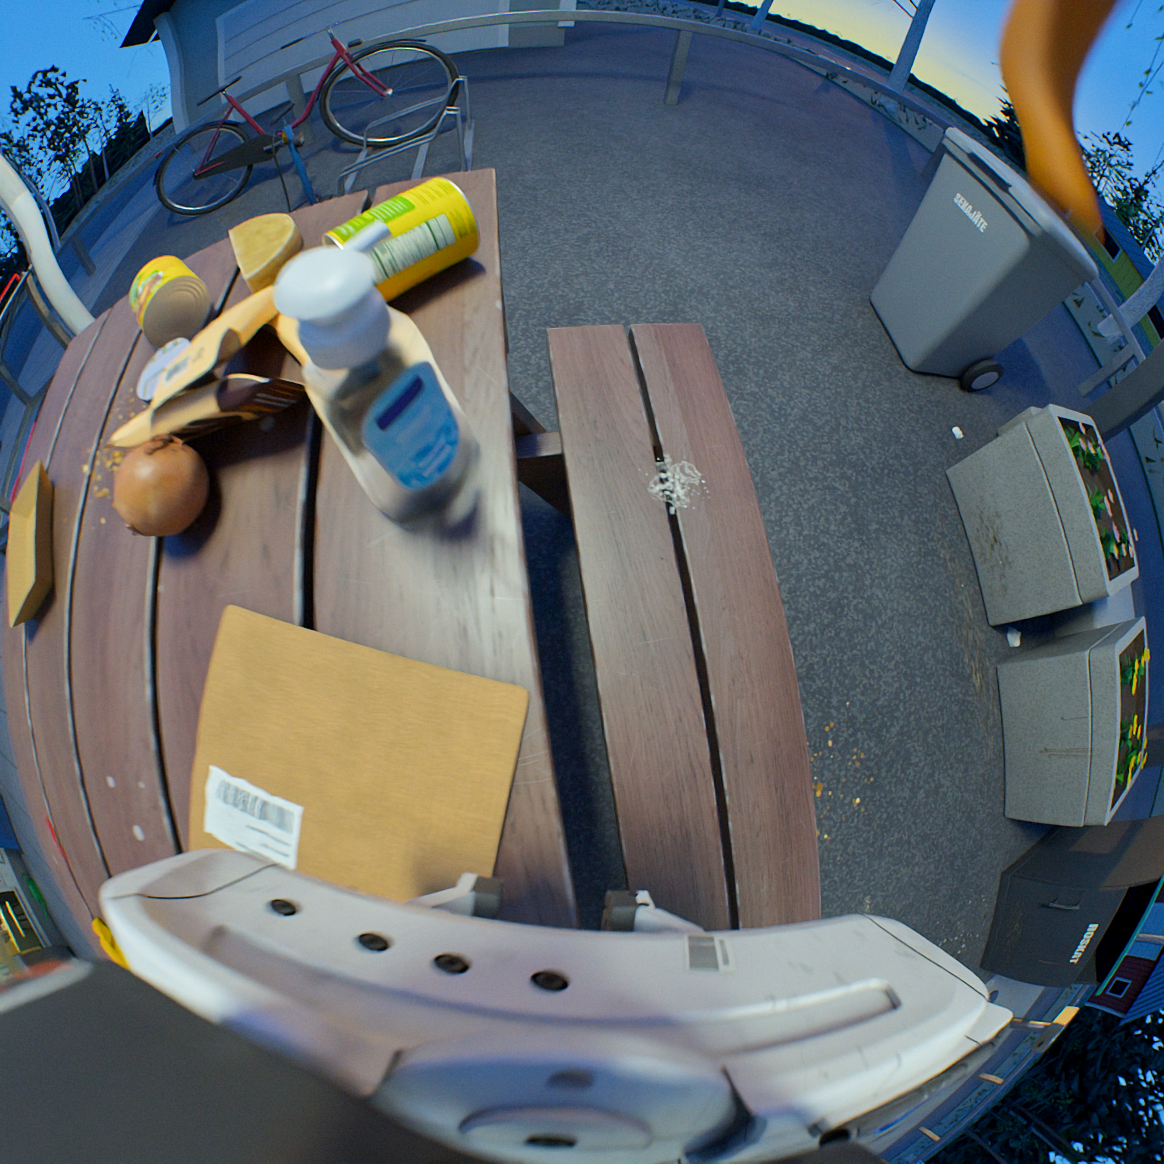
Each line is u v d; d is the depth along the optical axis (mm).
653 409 632
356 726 229
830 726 956
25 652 206
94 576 236
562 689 942
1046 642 1018
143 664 226
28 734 179
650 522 587
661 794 504
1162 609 1207
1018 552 914
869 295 1351
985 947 766
